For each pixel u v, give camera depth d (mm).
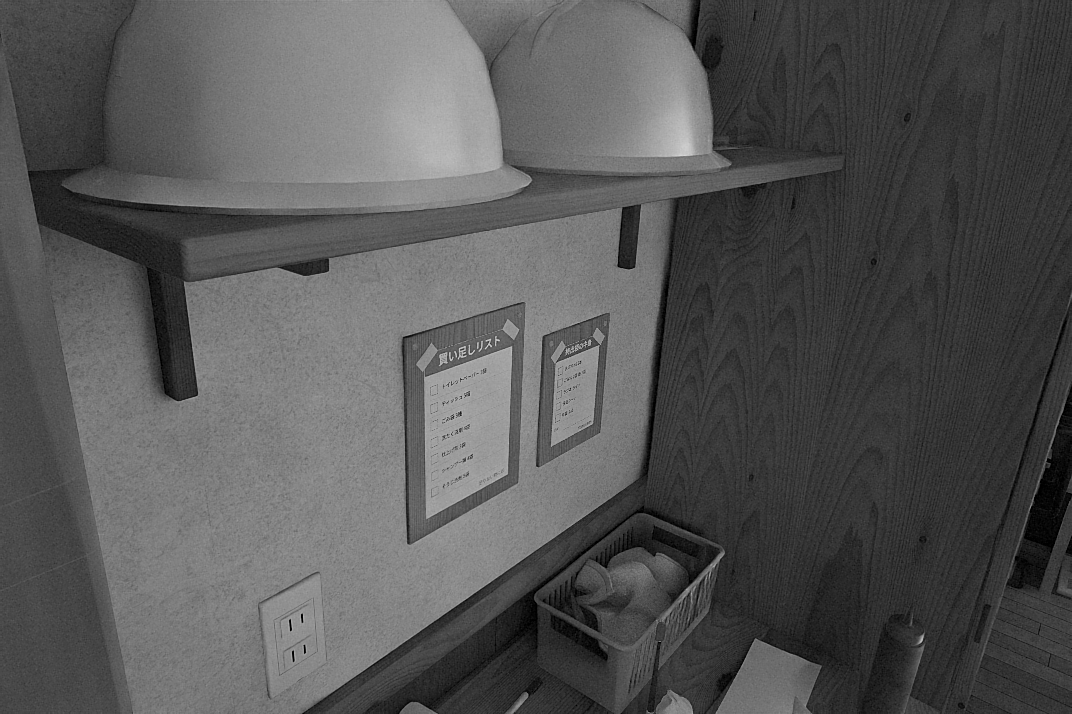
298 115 374
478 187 439
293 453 702
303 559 746
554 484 1094
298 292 661
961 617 1013
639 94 609
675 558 1256
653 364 1247
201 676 685
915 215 926
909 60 888
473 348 858
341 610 808
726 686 1091
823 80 955
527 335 946
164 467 603
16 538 73
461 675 1015
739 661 1135
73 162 496
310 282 668
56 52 472
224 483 651
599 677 1021
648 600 1098
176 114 369
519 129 620
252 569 699
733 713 1036
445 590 948
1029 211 849
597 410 1125
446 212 423
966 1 838
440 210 420
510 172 498
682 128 638
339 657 825
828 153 954
